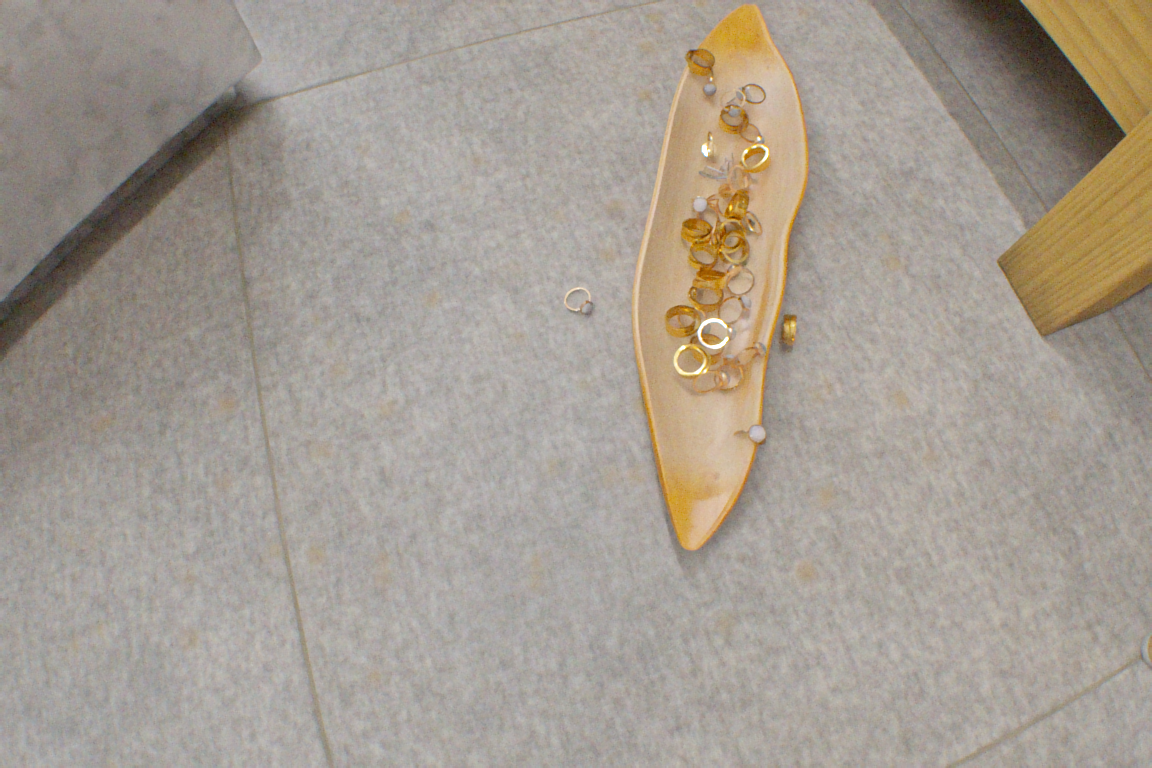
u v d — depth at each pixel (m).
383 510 0.394
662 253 0.430
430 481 0.401
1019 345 0.436
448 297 0.447
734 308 0.421
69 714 0.346
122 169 0.429
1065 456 0.407
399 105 0.508
